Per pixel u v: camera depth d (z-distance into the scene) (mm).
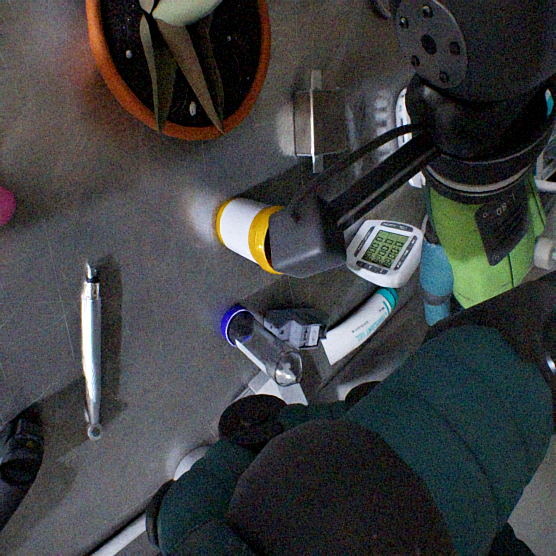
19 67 235
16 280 260
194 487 57
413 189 499
